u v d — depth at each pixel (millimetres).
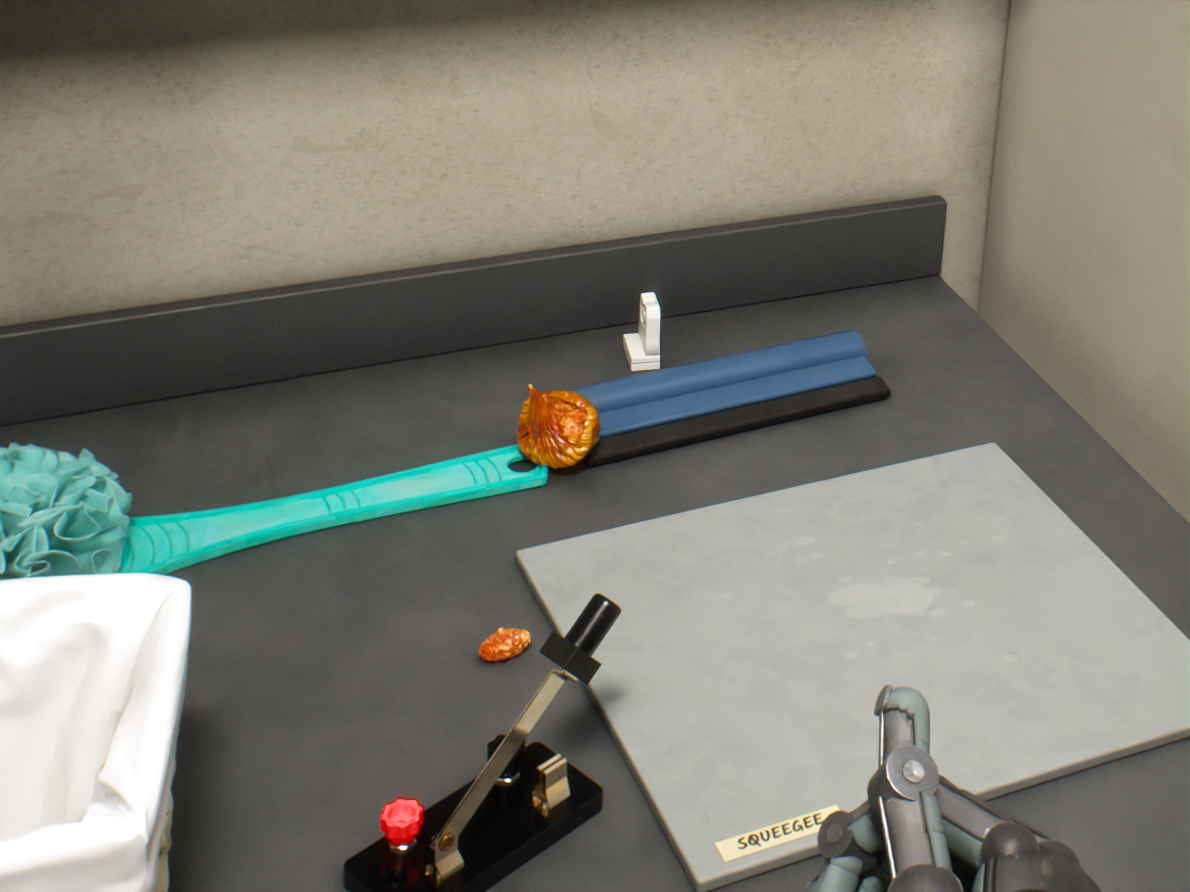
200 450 1179
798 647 1038
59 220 1172
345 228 1249
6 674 828
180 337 1214
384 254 1267
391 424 1217
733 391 1249
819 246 1390
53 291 1187
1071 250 1354
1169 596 1115
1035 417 1277
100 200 1177
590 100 1287
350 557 1095
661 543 1111
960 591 1091
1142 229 1270
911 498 1169
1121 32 1267
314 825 917
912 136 1407
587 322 1332
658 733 972
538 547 1100
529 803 921
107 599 836
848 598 1078
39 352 1181
